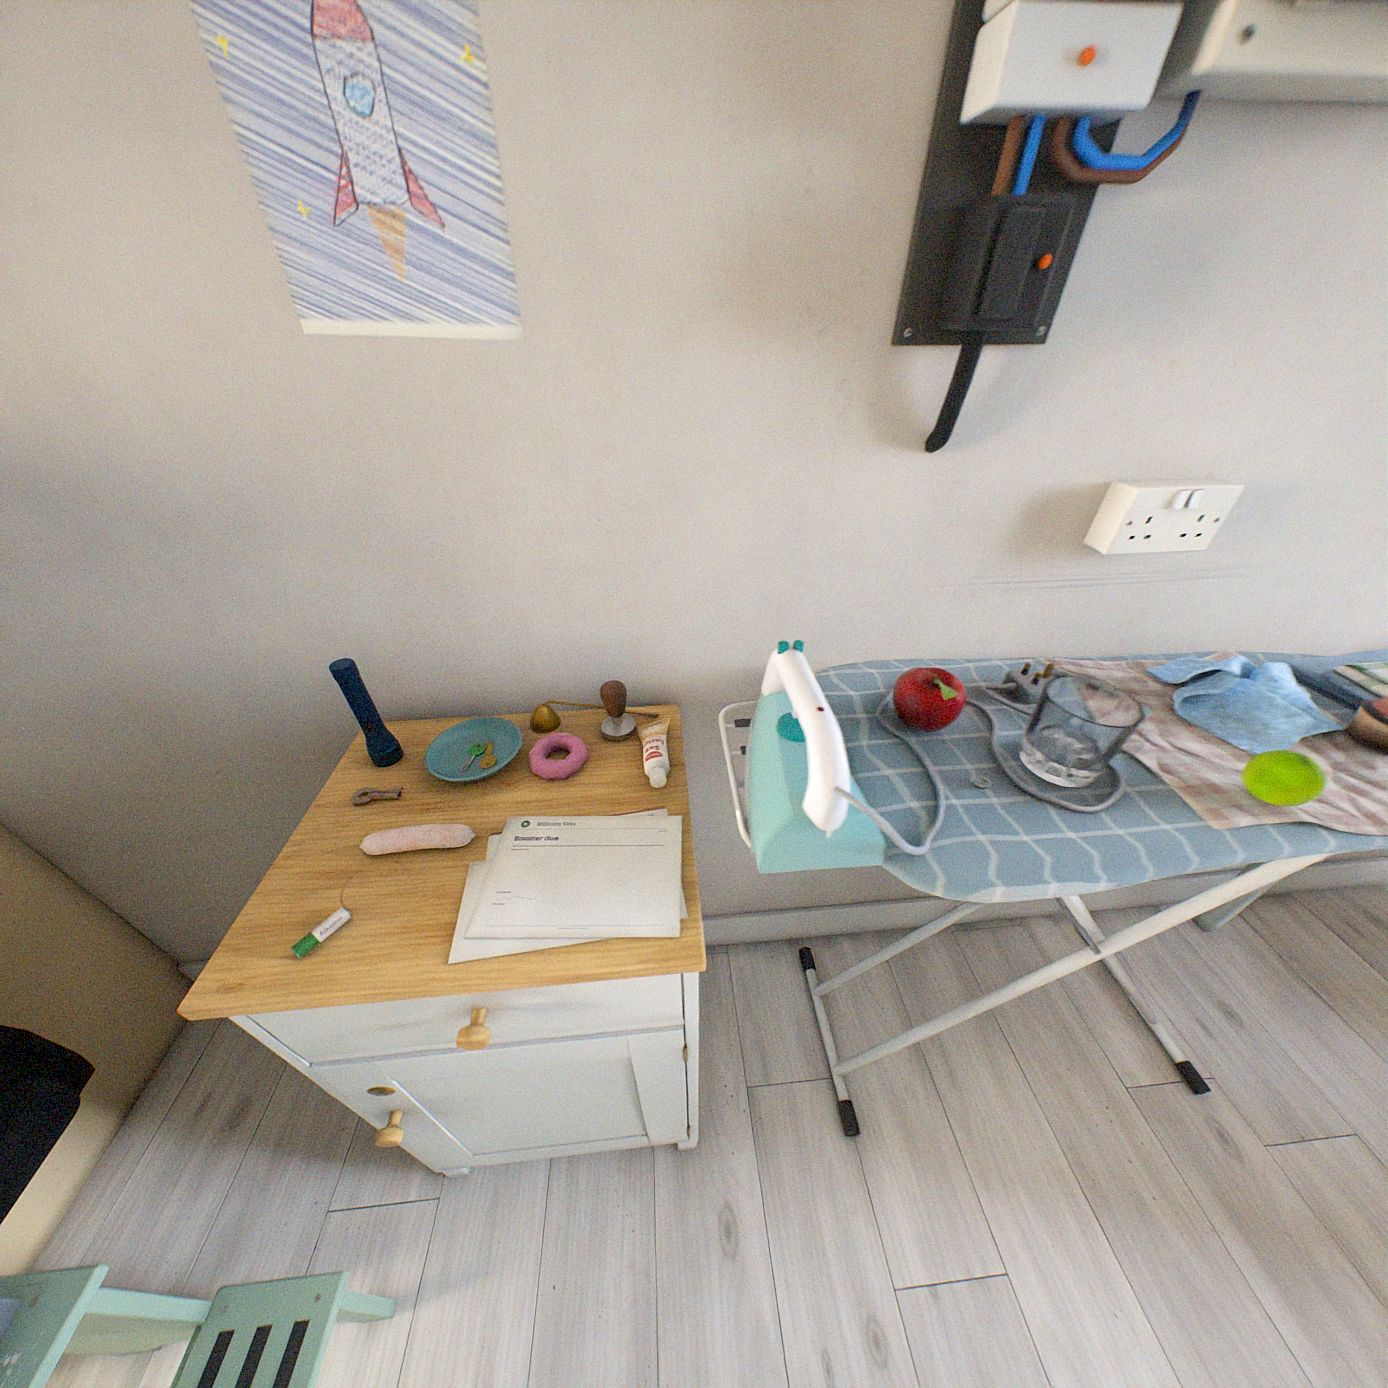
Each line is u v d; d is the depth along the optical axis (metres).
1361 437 0.655
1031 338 0.546
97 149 0.417
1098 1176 0.930
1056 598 0.761
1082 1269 0.840
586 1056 0.625
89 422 0.526
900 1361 0.767
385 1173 0.937
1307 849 0.491
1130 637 0.818
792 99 0.435
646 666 0.768
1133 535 0.663
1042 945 1.266
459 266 0.479
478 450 0.574
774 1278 0.834
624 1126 0.822
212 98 0.406
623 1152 0.959
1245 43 0.390
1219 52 0.393
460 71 0.409
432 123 0.424
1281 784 0.493
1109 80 0.399
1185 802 0.529
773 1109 1.009
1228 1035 1.108
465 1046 0.507
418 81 0.410
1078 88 0.400
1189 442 0.639
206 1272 0.842
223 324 0.489
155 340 0.492
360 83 0.408
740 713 0.841
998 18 0.389
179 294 0.474
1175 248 0.520
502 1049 0.590
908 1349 0.776
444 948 0.491
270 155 0.427
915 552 0.696
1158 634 0.819
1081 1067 1.063
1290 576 0.775
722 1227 0.880
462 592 0.672
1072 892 0.462
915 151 0.460
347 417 0.544
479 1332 0.791
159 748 0.779
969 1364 0.765
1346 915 1.325
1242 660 0.641
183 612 0.655
